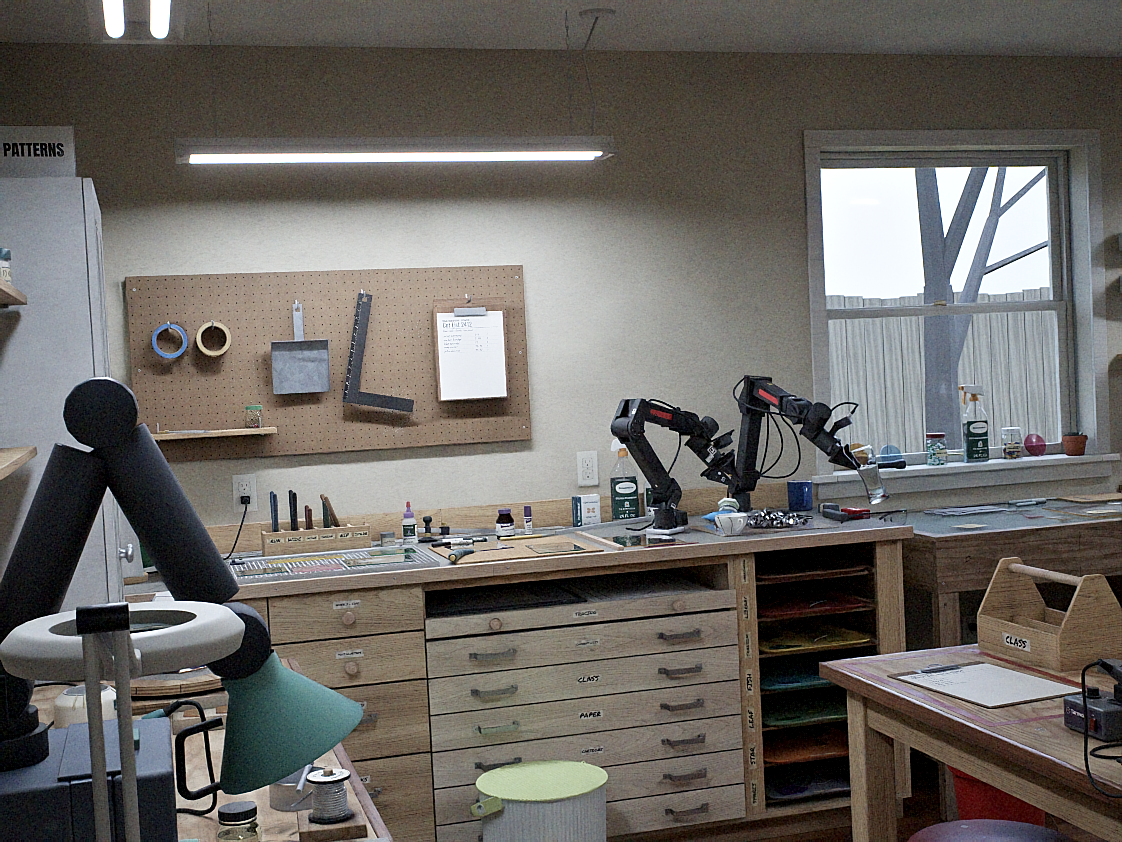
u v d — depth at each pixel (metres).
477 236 4.568
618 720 4.011
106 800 0.814
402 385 4.488
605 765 4.004
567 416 4.668
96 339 2.931
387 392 4.476
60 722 2.387
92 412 1.446
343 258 4.452
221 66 4.334
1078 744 2.311
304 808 1.967
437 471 4.552
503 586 4.436
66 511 1.445
